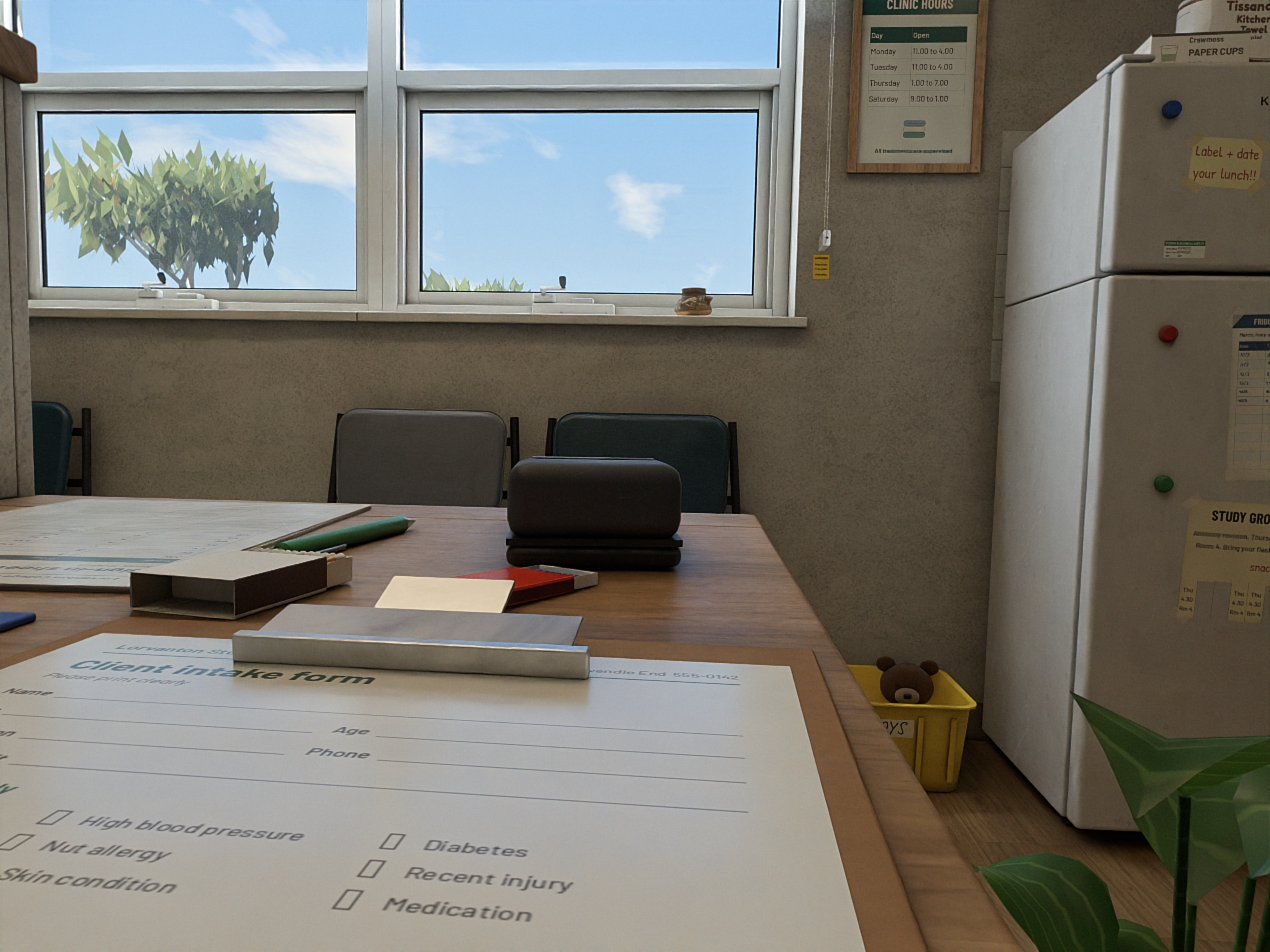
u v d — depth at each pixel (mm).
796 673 249
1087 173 1710
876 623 2261
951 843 159
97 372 2350
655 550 417
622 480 413
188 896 131
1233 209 1584
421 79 2395
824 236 2165
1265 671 1643
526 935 123
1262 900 1531
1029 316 1987
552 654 239
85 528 501
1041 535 1888
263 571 324
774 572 423
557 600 352
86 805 159
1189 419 1617
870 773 188
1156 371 1614
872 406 2219
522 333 2265
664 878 138
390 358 2293
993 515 2188
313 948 119
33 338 2355
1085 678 1671
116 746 187
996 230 2166
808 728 206
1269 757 386
